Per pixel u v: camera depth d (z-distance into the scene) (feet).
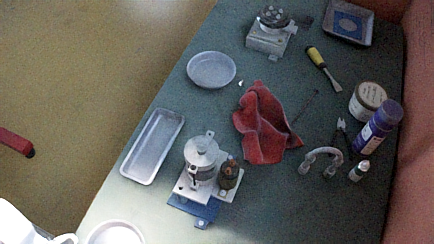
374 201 2.731
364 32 3.724
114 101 6.512
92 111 6.413
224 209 2.740
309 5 3.955
